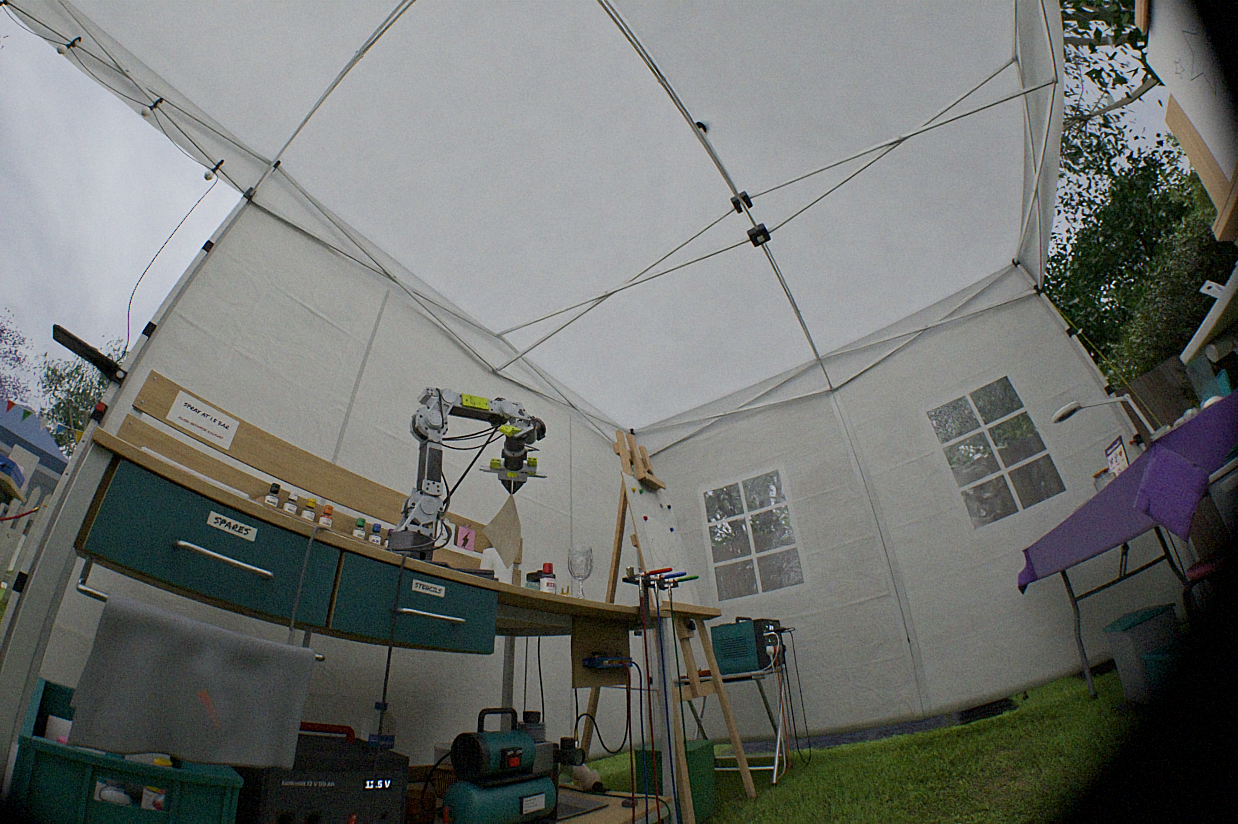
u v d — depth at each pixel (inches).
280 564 20.87
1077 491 51.84
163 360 45.80
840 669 67.06
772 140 89.15
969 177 71.25
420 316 87.38
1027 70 48.13
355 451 63.49
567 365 116.91
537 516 88.62
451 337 92.10
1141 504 17.07
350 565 24.09
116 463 16.79
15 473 31.23
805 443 100.26
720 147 95.56
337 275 74.73
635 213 99.73
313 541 23.04
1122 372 97.27
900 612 65.79
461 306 99.35
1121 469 41.22
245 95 63.81
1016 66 48.23
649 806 31.43
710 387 123.65
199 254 53.60
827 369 106.49
